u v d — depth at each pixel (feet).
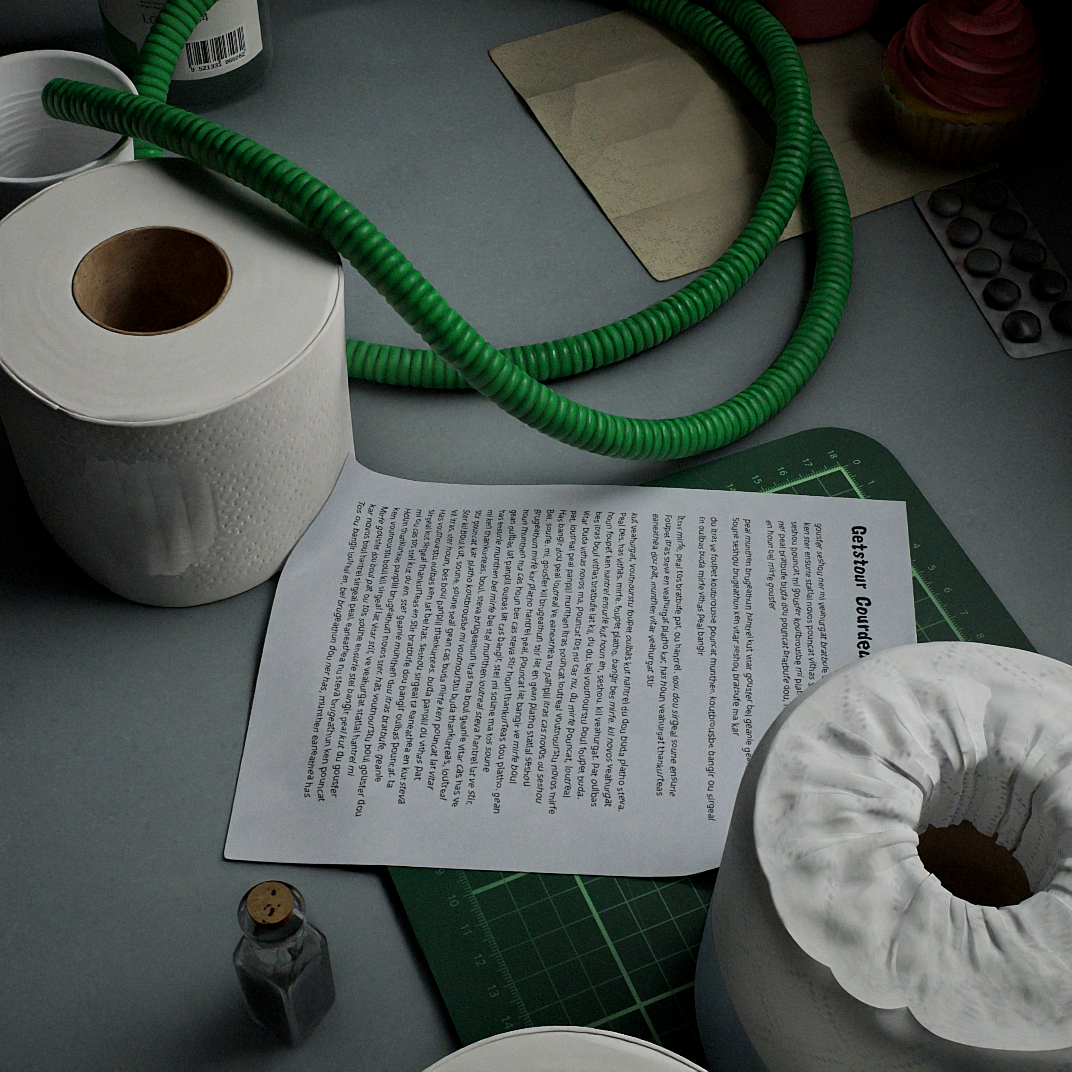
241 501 1.779
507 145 2.351
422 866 1.682
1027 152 2.370
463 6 2.537
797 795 1.346
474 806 1.723
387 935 1.651
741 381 2.098
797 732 1.387
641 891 1.673
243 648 1.846
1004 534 1.965
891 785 1.349
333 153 2.333
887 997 1.254
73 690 1.808
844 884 1.306
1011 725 1.379
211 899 1.669
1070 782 1.347
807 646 1.849
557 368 2.061
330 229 1.765
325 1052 1.580
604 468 2.009
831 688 1.411
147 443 1.664
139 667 1.828
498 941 1.638
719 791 1.740
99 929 1.647
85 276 1.783
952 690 1.400
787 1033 1.342
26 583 1.890
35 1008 1.599
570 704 1.798
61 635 1.850
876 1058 1.263
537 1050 1.269
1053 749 1.369
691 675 1.823
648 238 2.243
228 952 1.637
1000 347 2.144
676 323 2.106
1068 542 1.960
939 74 2.263
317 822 1.715
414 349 2.117
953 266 2.229
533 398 1.820
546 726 1.781
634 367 2.108
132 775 1.749
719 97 2.418
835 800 1.339
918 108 2.275
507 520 1.945
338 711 1.785
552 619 1.862
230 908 1.664
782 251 2.238
